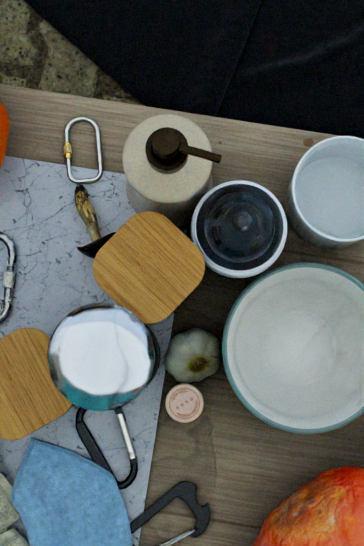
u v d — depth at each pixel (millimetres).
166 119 720
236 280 839
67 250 839
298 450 827
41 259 838
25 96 853
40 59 1678
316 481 779
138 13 1675
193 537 821
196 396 798
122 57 1669
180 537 813
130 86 1665
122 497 821
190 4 1676
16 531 807
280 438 828
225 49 1652
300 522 742
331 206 840
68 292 836
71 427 826
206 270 840
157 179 709
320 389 819
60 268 838
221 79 1646
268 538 755
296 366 826
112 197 843
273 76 1653
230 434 828
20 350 737
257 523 822
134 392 633
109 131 851
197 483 825
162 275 741
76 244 839
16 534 804
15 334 738
